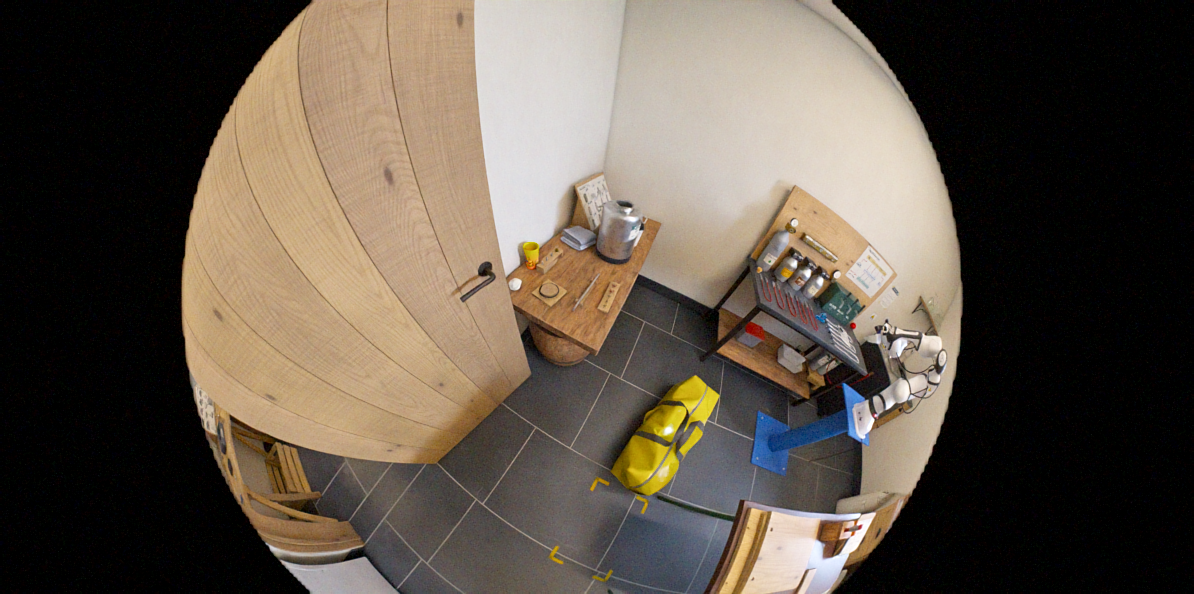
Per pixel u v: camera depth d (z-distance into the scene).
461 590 0.428
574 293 0.987
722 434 1.148
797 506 0.635
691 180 1.225
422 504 0.750
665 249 1.701
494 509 0.826
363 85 0.136
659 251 1.746
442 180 0.355
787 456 0.933
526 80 0.536
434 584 0.406
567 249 1.210
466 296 0.520
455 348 0.660
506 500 0.872
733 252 1.365
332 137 0.147
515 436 1.135
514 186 0.798
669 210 1.463
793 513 0.291
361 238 0.276
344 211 0.227
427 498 0.784
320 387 0.278
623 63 0.886
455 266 0.504
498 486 0.921
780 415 1.184
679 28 0.571
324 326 0.264
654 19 0.585
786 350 1.262
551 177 0.991
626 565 0.631
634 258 1.204
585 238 1.183
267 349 0.148
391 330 0.421
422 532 0.630
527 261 1.038
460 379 0.770
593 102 0.940
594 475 1.011
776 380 1.194
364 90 0.142
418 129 0.256
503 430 1.151
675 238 1.585
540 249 1.194
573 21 0.473
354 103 0.144
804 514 0.267
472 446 1.055
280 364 0.178
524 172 0.806
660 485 0.745
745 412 1.241
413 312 0.458
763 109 0.666
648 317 1.828
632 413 1.277
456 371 0.724
